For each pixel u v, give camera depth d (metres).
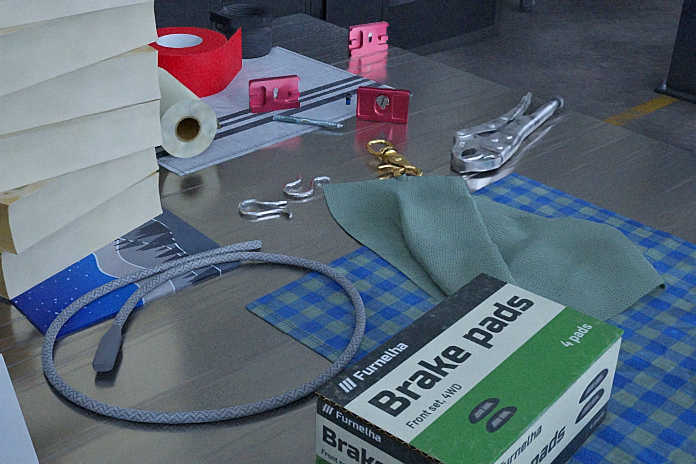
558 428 0.528
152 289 0.724
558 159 0.975
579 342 0.555
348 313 0.705
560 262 0.762
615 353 0.570
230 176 0.914
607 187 0.918
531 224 0.809
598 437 0.589
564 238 0.792
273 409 0.605
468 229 0.796
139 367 0.640
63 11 0.665
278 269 0.760
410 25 3.867
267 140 0.993
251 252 0.765
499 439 0.475
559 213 0.863
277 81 1.054
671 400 0.624
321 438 0.517
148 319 0.691
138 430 0.583
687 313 0.719
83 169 0.734
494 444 0.472
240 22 1.202
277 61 1.228
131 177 0.792
